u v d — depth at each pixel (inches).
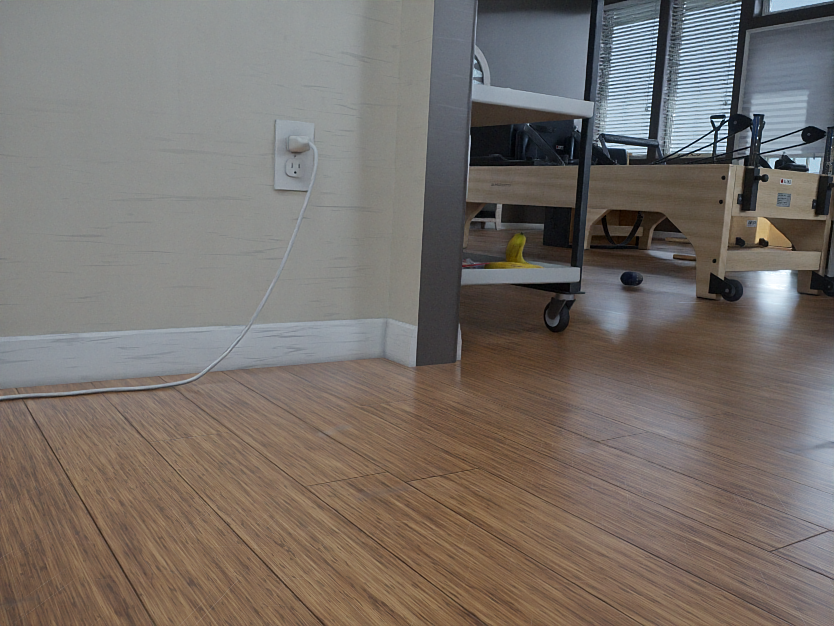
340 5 51.73
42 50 42.53
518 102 63.19
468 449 36.96
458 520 28.70
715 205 104.70
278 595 22.72
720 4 311.77
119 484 30.49
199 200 48.48
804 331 80.96
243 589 22.96
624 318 83.84
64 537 25.73
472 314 81.11
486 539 27.20
